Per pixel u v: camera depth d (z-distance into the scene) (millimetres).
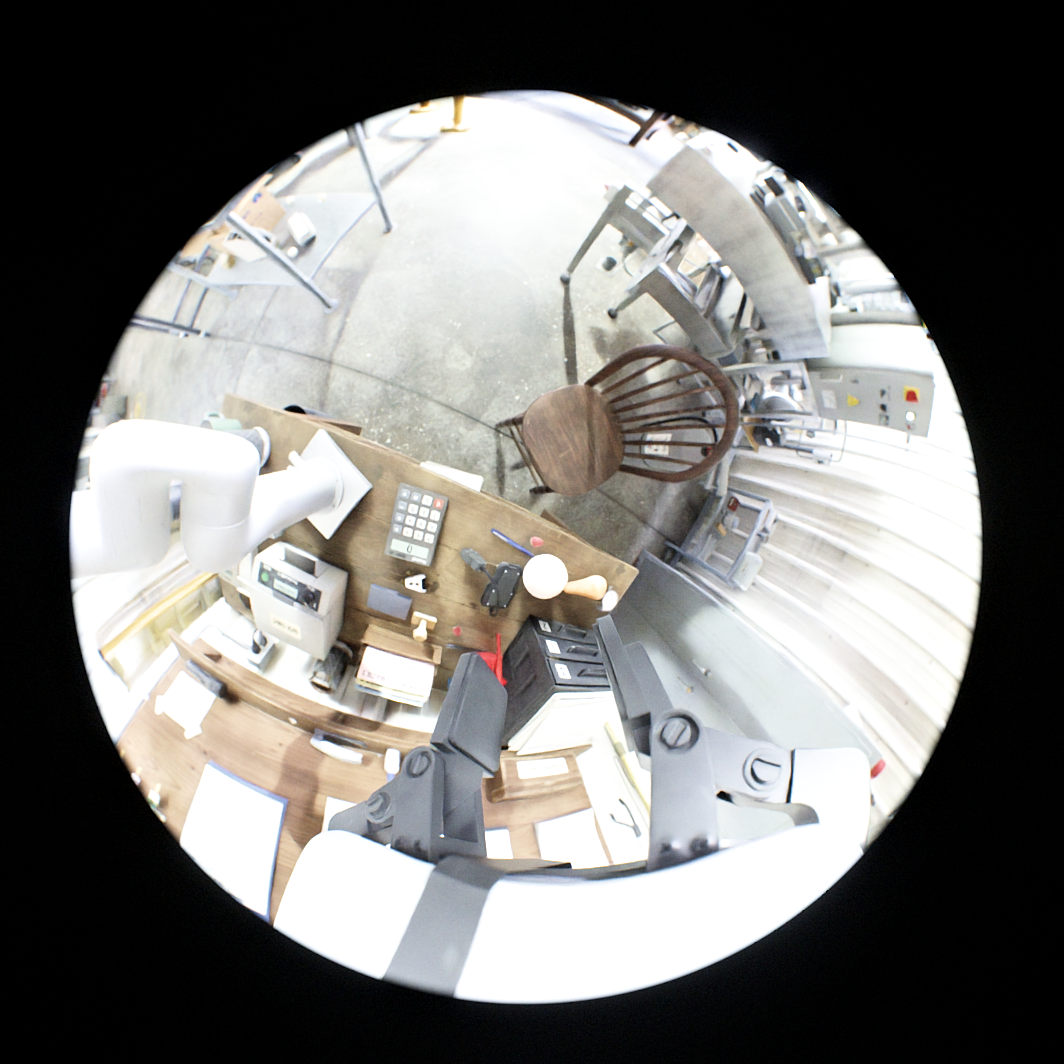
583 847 328
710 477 661
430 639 604
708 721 718
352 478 380
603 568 626
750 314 316
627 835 395
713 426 460
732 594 1185
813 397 434
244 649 377
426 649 586
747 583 1063
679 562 1686
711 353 505
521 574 554
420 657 550
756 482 1182
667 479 656
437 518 458
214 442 87
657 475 686
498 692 84
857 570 453
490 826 351
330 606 391
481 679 76
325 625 380
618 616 1571
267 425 284
